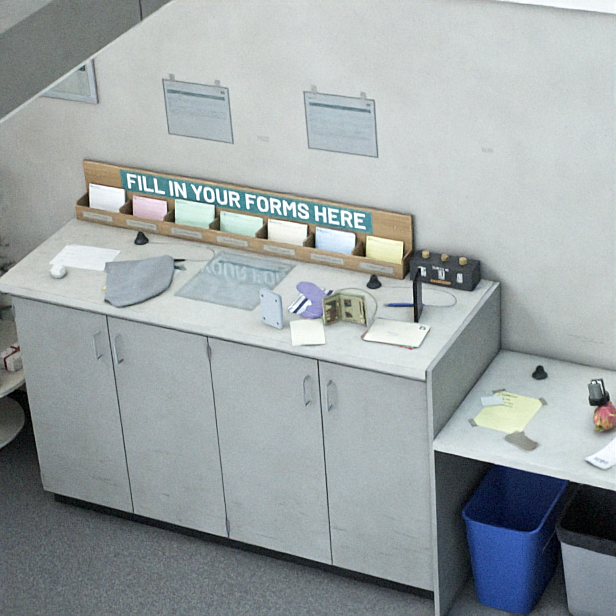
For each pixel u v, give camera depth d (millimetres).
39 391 6529
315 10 5878
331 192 6206
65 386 6456
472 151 5872
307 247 6238
